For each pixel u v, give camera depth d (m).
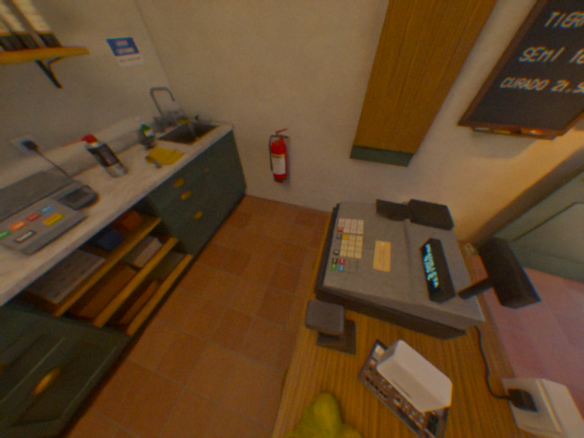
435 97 1.070
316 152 1.662
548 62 0.915
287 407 0.462
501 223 1.614
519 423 0.436
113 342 1.103
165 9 1.241
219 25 1.215
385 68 1.048
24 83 0.915
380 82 1.098
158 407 1.080
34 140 0.977
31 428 0.830
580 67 0.897
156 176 1.142
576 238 1.346
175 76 1.552
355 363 0.521
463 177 1.435
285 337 1.315
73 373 0.946
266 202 2.282
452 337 0.518
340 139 1.512
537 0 0.809
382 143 1.333
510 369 0.512
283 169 1.737
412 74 1.032
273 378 1.166
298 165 1.822
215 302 1.479
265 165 1.949
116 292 1.148
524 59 0.930
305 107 1.417
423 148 1.374
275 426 0.441
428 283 0.468
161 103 1.576
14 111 0.906
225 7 1.141
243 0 1.095
